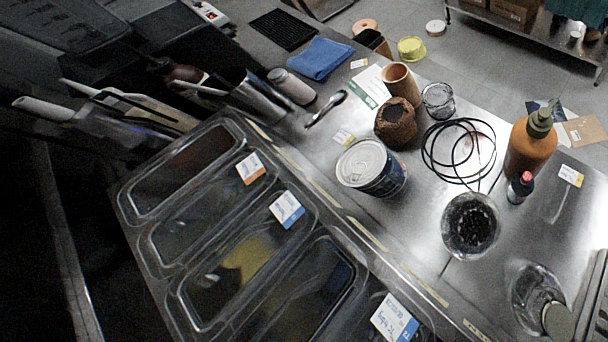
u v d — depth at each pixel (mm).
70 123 292
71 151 435
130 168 470
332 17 2296
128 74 434
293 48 705
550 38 1718
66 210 339
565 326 175
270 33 747
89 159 451
